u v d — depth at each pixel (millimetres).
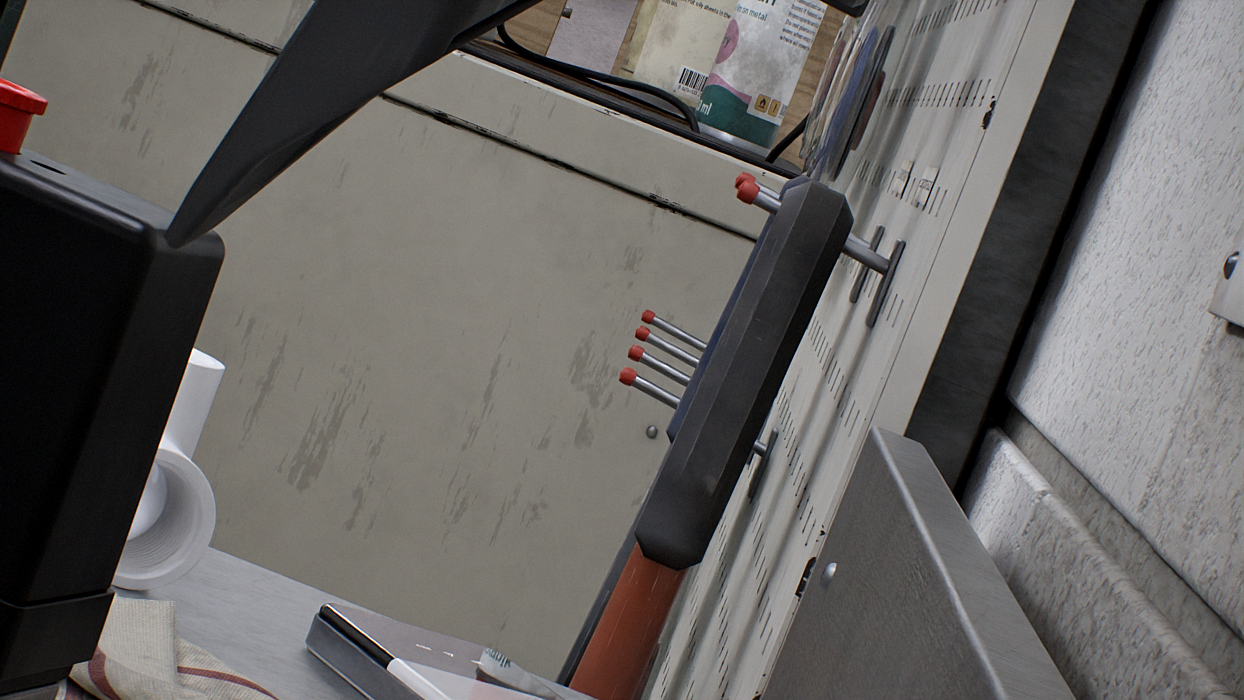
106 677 849
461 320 2410
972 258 1200
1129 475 905
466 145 2403
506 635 2422
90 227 671
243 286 2413
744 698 1250
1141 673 776
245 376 2417
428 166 2404
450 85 2397
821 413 1449
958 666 674
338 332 2413
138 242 669
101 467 687
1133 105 1212
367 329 2412
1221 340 838
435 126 2403
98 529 699
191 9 2399
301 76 589
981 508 1193
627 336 2407
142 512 1050
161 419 711
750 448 1347
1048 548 999
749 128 2800
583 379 2410
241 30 2399
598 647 1352
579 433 2412
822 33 4949
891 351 1202
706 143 2406
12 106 692
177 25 2404
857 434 1208
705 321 2405
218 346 2416
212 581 1076
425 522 2419
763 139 2809
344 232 2409
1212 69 1046
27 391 672
